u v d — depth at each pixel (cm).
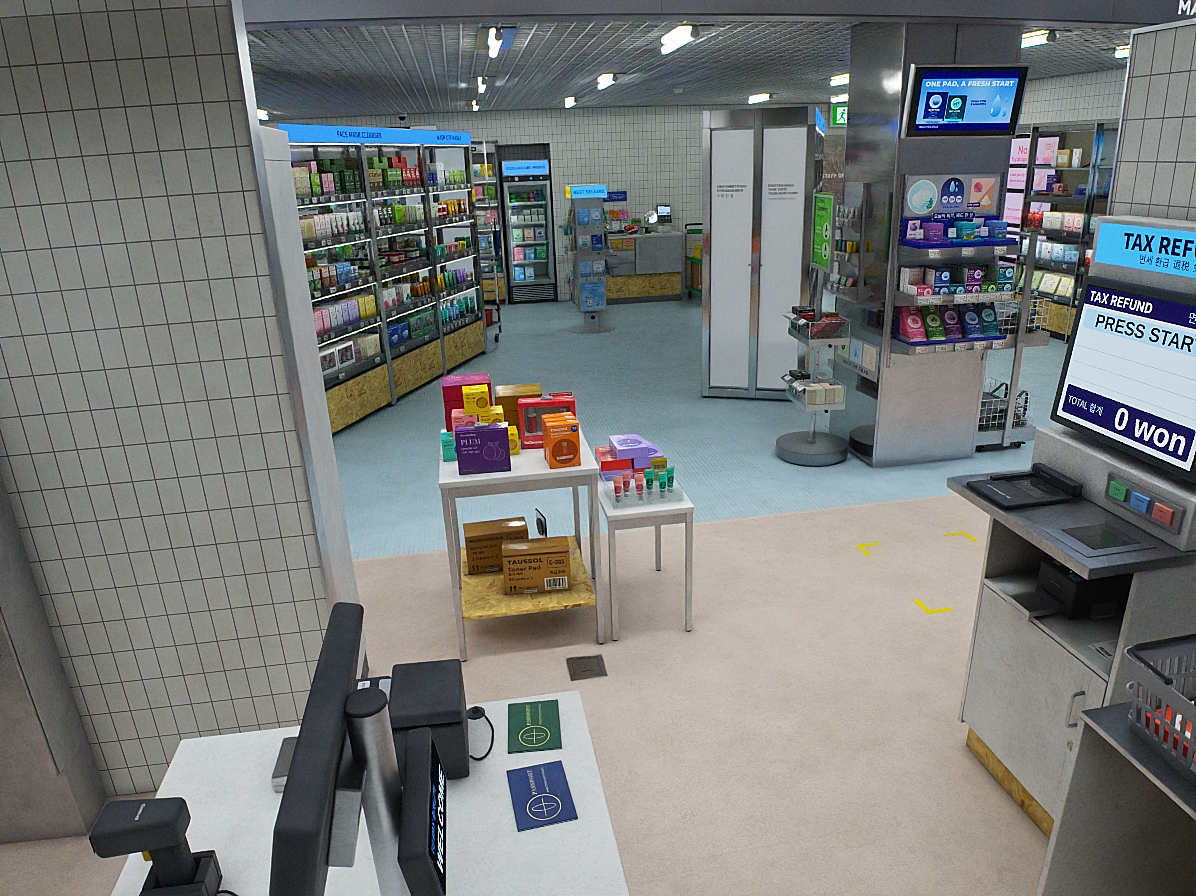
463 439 283.6
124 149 185.7
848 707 274.2
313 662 240.0
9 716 208.4
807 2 371.2
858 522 412.6
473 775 122.8
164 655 230.9
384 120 995.9
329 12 339.3
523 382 703.8
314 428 247.6
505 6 350.5
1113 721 159.1
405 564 387.2
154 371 204.0
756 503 440.4
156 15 177.6
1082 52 572.0
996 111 406.1
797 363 612.0
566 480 290.8
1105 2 394.5
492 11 350.3
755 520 419.8
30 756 213.4
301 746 68.3
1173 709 142.5
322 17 339.5
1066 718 195.9
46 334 196.3
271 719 244.1
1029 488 207.9
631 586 359.5
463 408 314.8
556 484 290.7
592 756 126.0
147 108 183.7
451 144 712.4
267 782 122.3
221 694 238.4
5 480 206.4
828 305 1010.9
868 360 474.2
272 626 233.7
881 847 216.8
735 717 272.0
